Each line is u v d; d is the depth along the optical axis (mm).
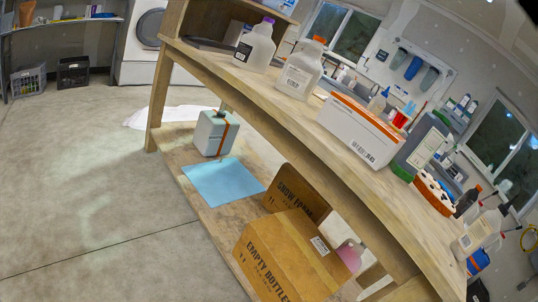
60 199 1024
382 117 1788
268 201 1270
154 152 1607
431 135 452
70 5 1257
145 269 1014
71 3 1243
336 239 1719
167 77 1197
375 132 470
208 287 1086
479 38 1007
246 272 946
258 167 1564
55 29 1377
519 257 1256
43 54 1513
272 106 548
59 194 1039
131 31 1710
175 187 1452
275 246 814
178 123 1593
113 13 1670
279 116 541
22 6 628
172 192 1413
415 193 546
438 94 1685
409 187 554
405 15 1545
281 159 2238
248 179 1420
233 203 1231
